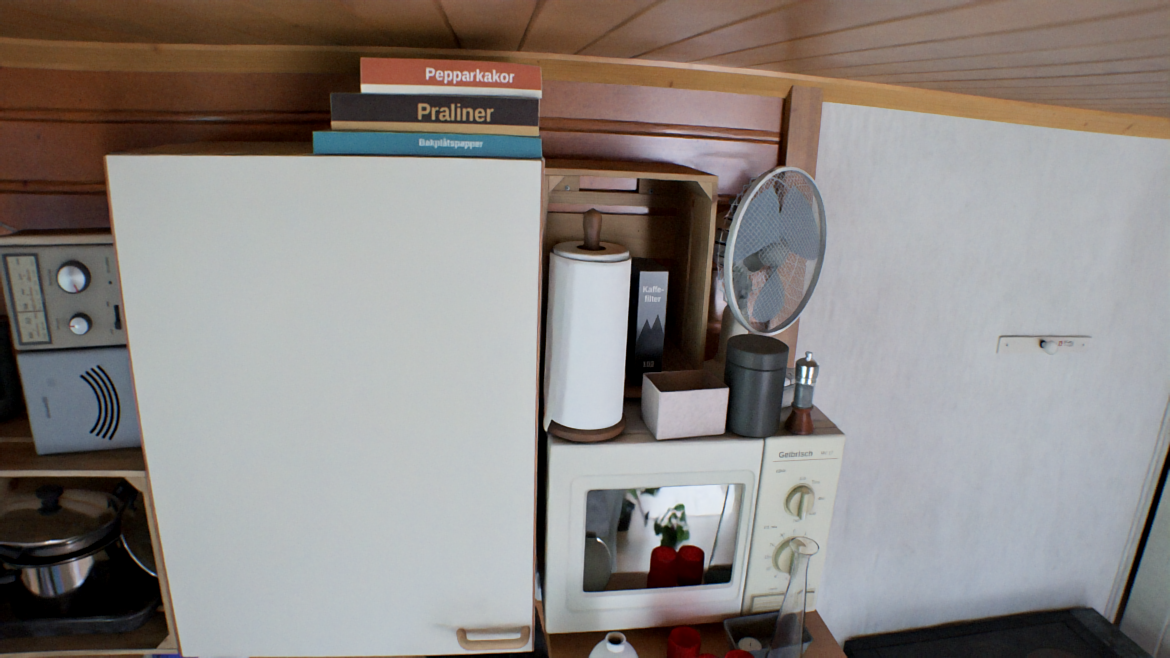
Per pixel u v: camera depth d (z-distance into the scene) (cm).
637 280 109.9
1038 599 167.5
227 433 91.6
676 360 120.7
